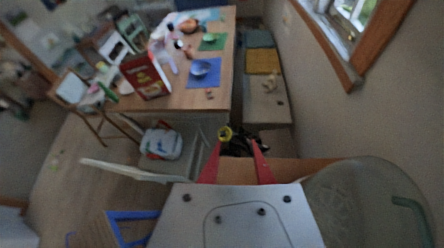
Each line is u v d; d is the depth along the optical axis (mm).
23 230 939
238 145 230
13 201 1061
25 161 1665
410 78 219
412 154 213
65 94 993
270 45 1483
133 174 496
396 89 261
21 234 857
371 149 347
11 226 869
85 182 1390
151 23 2958
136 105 876
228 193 101
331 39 501
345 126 486
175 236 72
